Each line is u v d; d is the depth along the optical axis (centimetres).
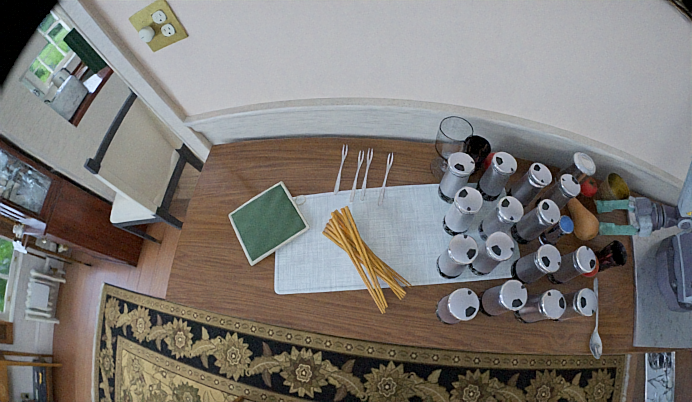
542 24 25.9
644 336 45.1
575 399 110.0
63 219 85.3
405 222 57.5
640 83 26.3
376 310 54.2
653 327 45.2
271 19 32.6
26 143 45.3
